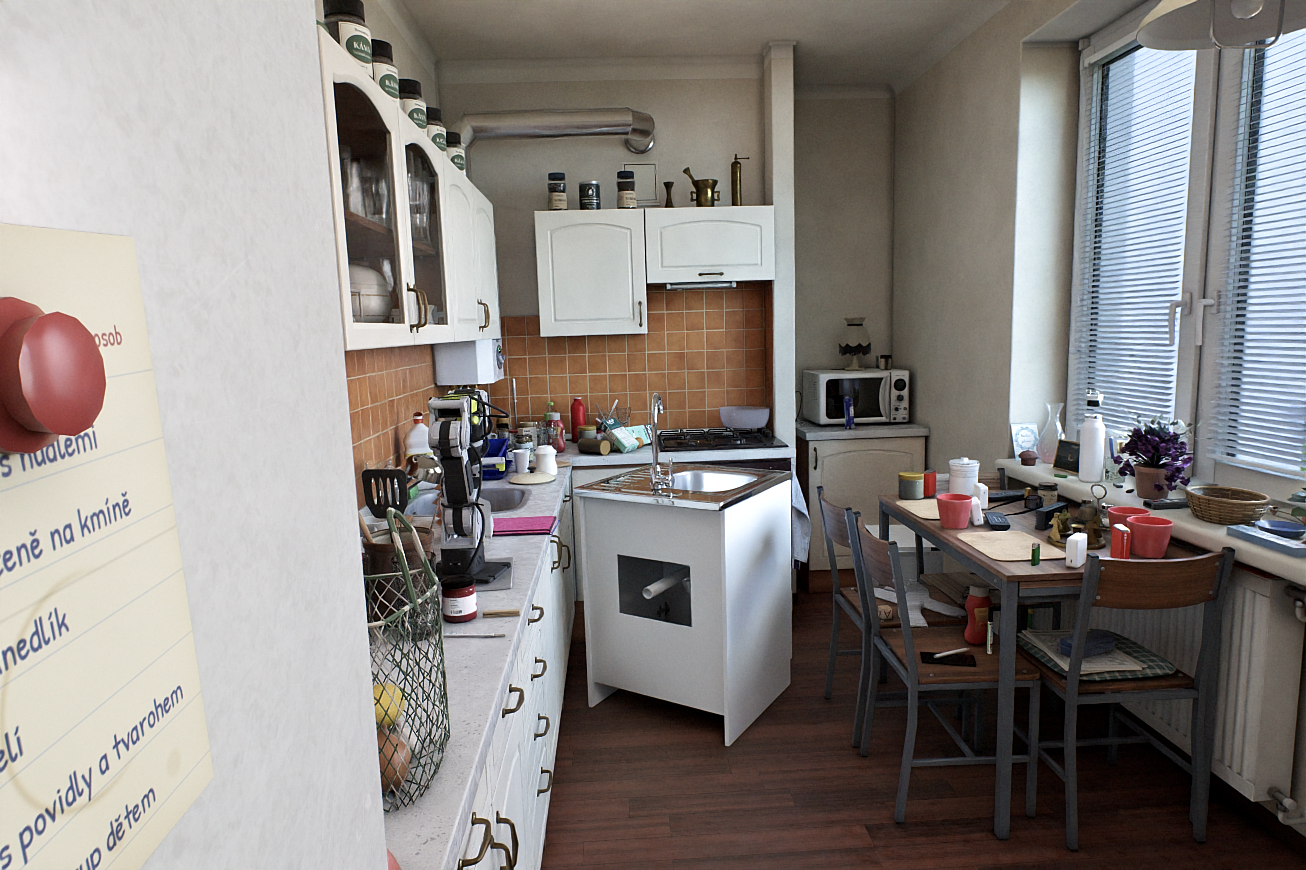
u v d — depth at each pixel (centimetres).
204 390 22.6
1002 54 315.5
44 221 16.5
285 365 28.3
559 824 227.6
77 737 16.8
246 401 25.2
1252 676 203.8
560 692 264.0
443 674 102.8
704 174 389.0
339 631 32.6
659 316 396.9
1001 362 325.8
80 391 15.4
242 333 25.1
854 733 263.0
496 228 387.4
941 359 385.4
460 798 94.5
